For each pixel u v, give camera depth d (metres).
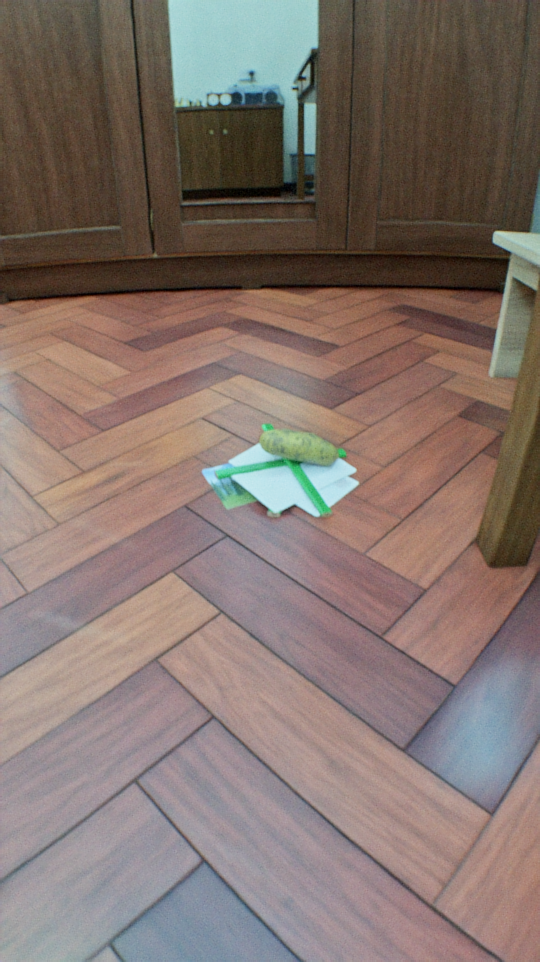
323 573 0.529
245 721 0.396
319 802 0.341
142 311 1.287
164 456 0.719
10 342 1.143
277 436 0.637
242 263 1.377
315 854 0.312
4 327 1.241
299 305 1.289
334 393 0.869
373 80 1.091
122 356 1.035
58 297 1.448
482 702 0.399
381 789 0.346
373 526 0.587
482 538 0.539
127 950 0.263
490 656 0.436
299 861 0.308
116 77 1.089
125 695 0.416
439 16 1.009
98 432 0.780
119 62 1.070
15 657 0.446
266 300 1.331
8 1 0.986
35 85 1.097
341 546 0.561
